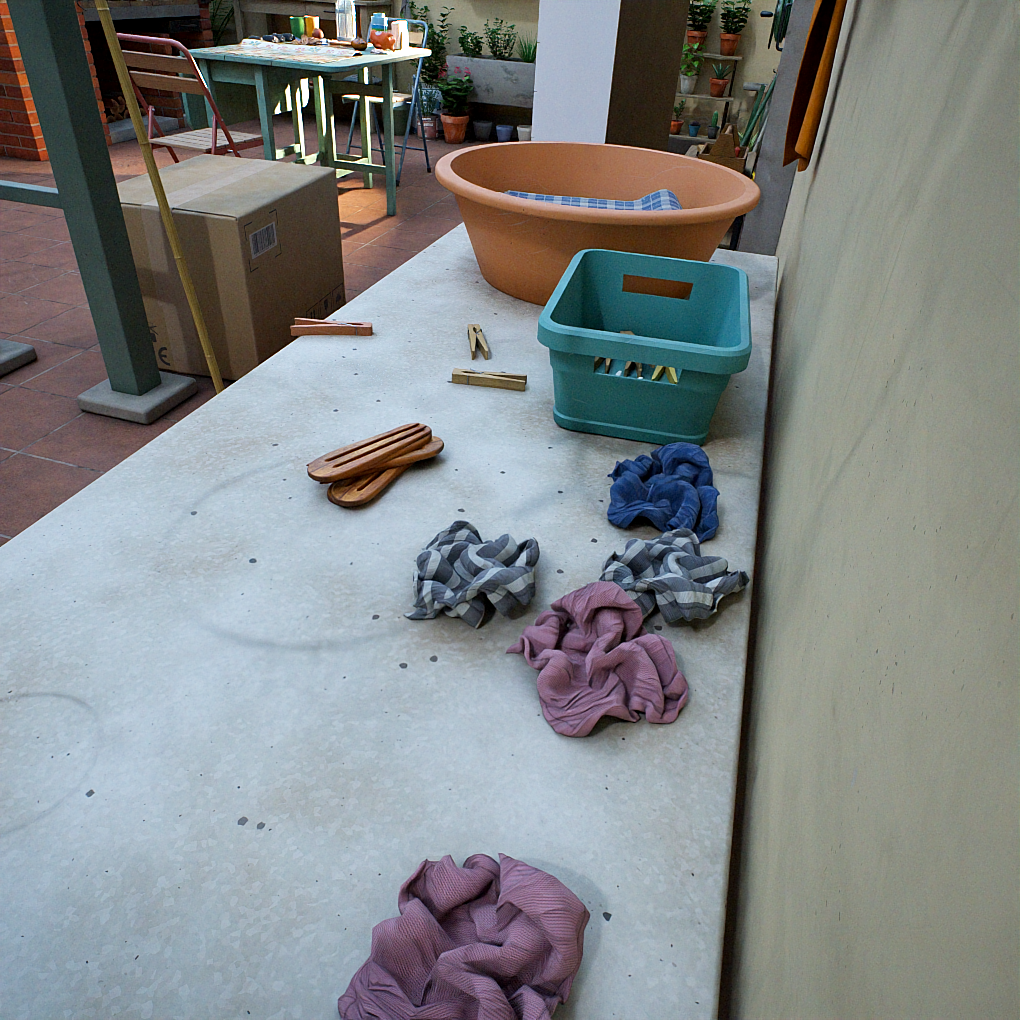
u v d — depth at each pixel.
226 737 0.401
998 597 0.160
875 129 0.503
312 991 0.305
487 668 0.450
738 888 0.385
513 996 0.294
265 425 0.665
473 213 0.903
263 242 2.310
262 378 0.737
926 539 0.215
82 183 1.917
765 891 0.321
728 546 0.560
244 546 0.529
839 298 0.495
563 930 0.296
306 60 3.352
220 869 0.343
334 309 2.891
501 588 0.463
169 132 5.628
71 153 1.880
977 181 0.243
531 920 0.306
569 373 0.648
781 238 1.460
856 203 0.515
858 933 0.199
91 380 2.423
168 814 0.364
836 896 0.224
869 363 0.350
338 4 4.039
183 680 0.430
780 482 0.593
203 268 2.259
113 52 1.750
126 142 5.274
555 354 0.643
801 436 0.530
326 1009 0.300
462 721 0.418
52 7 1.723
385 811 0.371
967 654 0.169
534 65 5.583
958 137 0.280
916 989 0.158
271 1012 0.298
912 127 0.374
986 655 0.160
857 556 0.291
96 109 1.893
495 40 5.880
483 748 0.404
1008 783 0.139
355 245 3.695
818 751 0.284
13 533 1.787
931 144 0.323
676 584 0.462
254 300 2.315
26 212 3.832
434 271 1.017
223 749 0.395
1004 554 0.162
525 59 5.722
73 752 0.388
